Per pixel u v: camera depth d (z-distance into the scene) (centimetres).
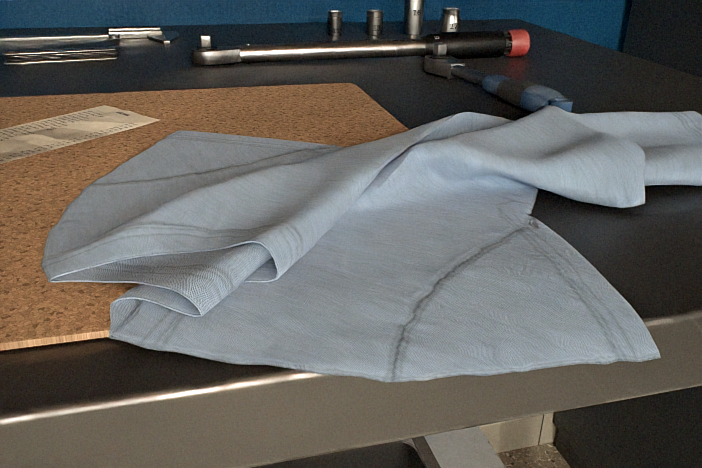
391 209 35.5
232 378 23.7
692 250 33.5
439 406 26.5
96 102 53.3
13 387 23.0
